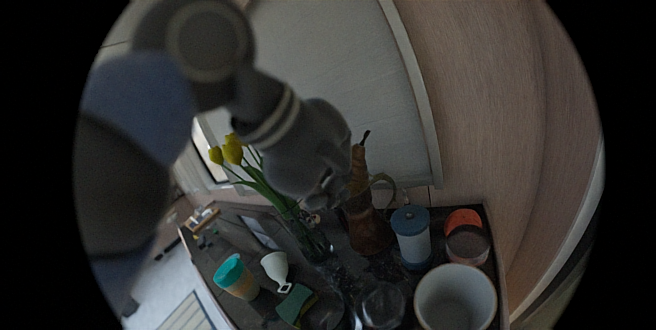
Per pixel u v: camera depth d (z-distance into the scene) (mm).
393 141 382
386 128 374
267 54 409
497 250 226
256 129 107
